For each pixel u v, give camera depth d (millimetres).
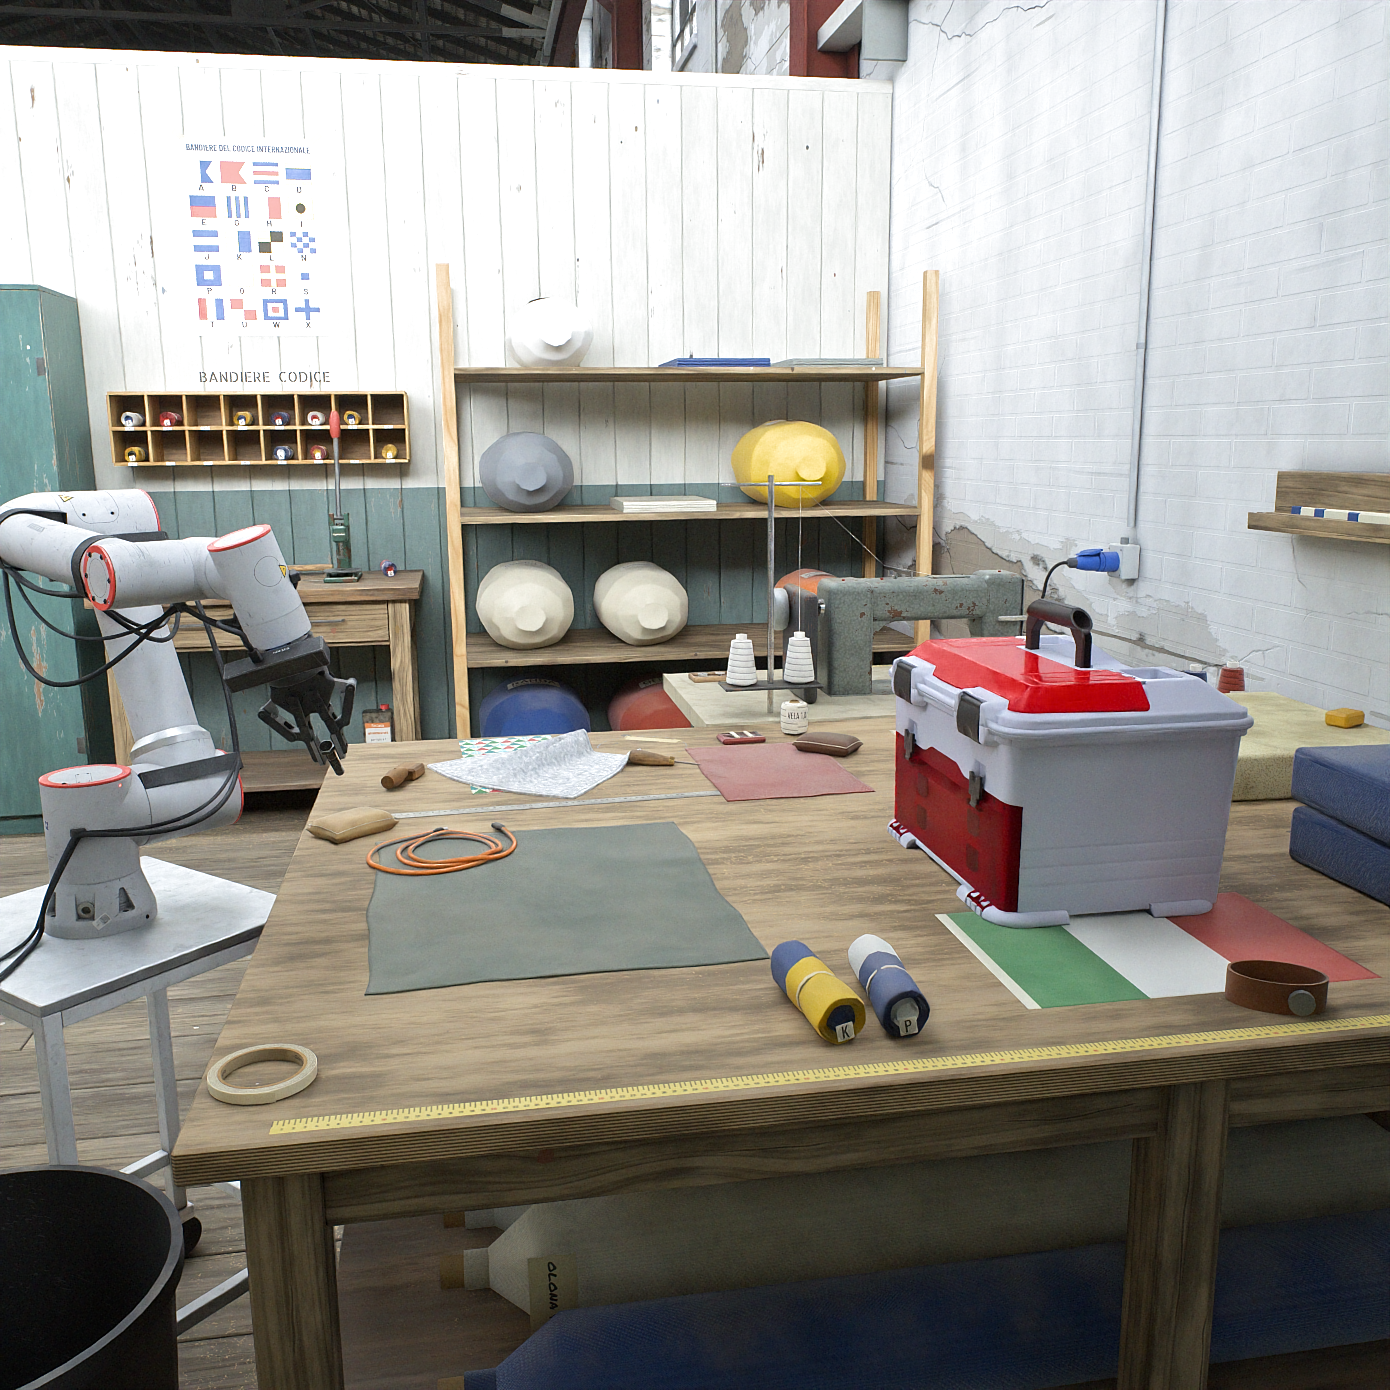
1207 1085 1320
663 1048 1273
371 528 4987
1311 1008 1317
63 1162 1575
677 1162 1253
